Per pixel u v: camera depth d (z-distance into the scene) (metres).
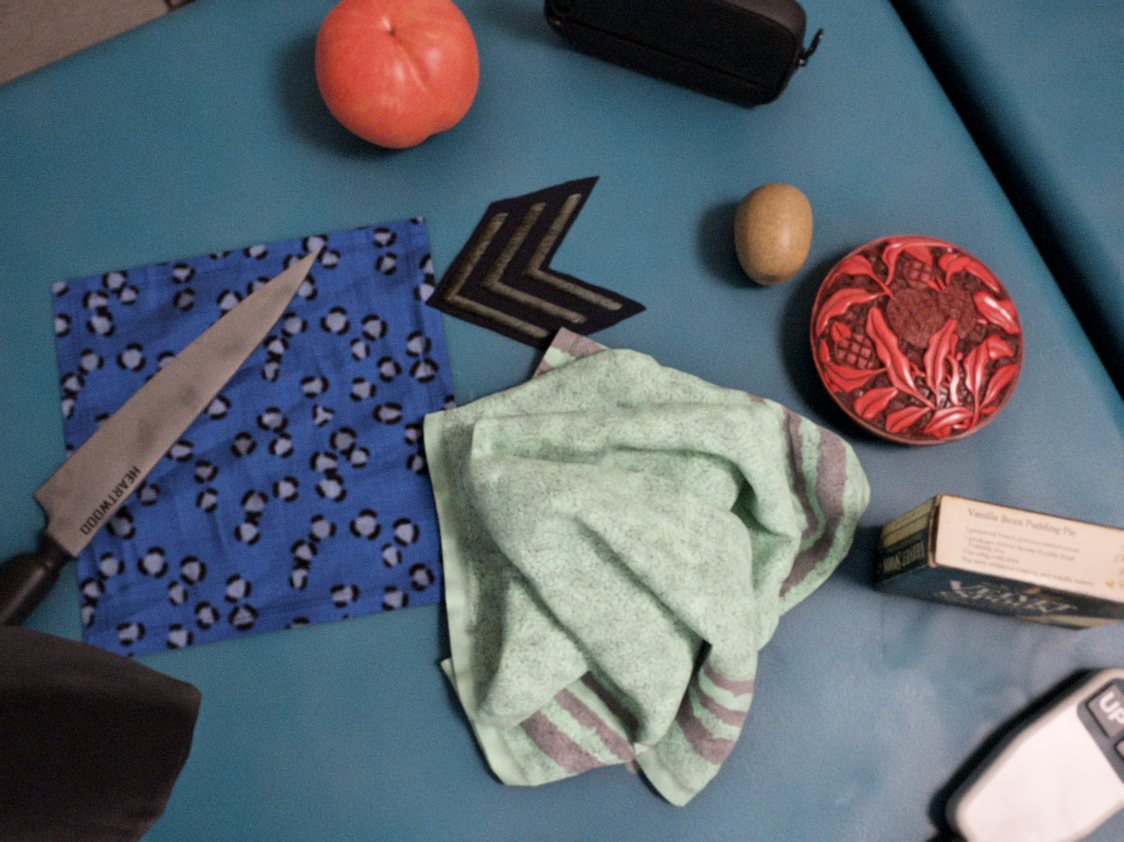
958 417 0.576
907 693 0.577
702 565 0.524
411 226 0.628
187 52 0.653
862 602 0.587
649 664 0.527
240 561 0.589
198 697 0.289
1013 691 0.578
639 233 0.629
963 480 0.601
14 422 0.606
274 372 0.610
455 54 0.580
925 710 0.575
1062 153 0.642
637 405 0.561
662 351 0.615
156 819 0.276
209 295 0.619
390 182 0.635
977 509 0.508
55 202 0.633
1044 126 0.645
